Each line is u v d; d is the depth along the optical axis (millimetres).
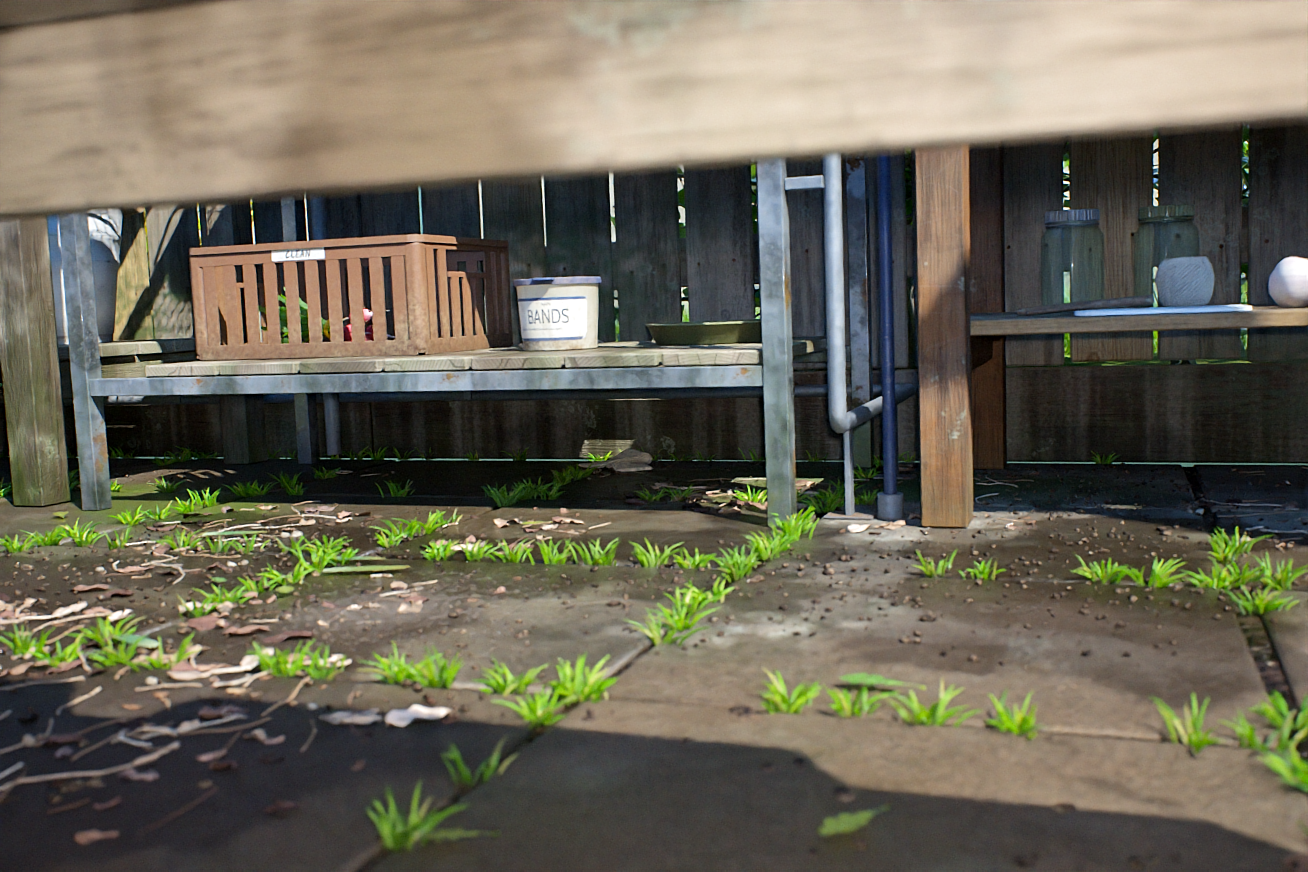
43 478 1961
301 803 729
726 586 1261
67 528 1674
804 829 665
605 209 2241
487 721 862
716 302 2189
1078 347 1998
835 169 1485
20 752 833
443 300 1865
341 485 2088
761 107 411
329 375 1740
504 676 960
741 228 2160
